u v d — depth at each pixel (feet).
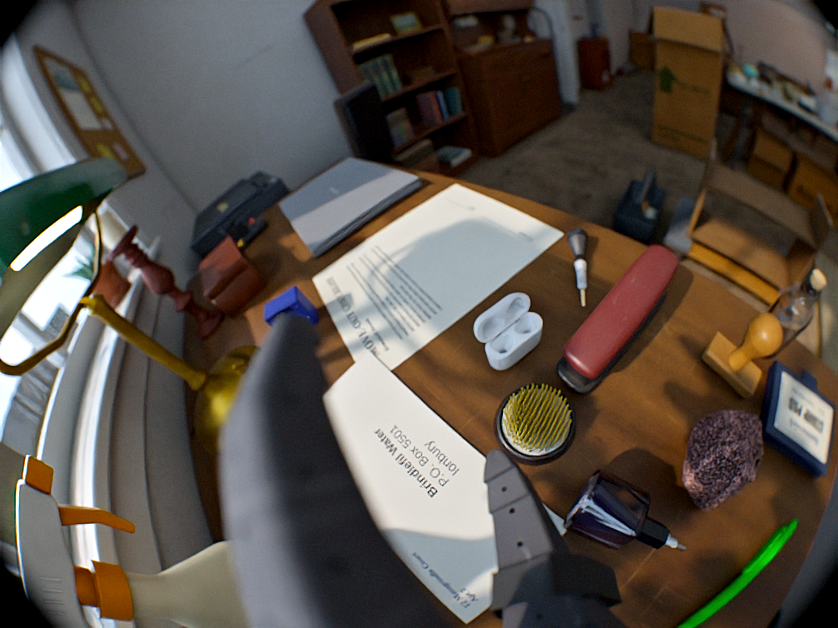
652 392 0.571
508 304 0.690
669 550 0.321
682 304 0.669
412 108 5.809
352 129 3.375
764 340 0.329
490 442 0.651
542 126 7.139
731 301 0.592
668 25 2.631
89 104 1.124
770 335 0.316
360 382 0.867
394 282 1.112
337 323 1.069
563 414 0.558
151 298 1.379
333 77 4.316
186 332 1.488
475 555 0.479
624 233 3.821
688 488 0.359
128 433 0.635
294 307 1.008
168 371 1.196
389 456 0.694
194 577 0.240
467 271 1.029
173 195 3.277
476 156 6.626
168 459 0.785
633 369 0.628
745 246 2.348
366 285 1.153
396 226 1.360
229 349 1.208
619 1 7.821
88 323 0.895
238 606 0.257
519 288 0.915
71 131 0.835
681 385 0.544
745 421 0.317
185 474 0.815
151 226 1.997
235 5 2.396
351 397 0.842
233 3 2.346
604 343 0.558
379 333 0.975
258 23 2.895
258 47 3.203
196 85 2.920
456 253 1.107
